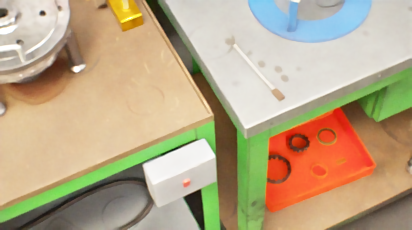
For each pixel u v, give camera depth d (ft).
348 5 4.198
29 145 3.808
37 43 3.619
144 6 4.366
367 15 4.169
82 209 5.985
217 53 4.052
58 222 5.922
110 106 3.941
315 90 3.870
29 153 3.778
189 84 4.010
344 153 6.119
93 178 3.795
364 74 3.921
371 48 4.030
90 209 5.983
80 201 6.031
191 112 3.895
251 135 3.829
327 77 3.919
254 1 4.247
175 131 3.788
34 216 5.964
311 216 5.792
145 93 3.985
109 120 3.885
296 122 4.039
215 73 3.967
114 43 4.214
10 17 3.669
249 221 4.827
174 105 3.928
